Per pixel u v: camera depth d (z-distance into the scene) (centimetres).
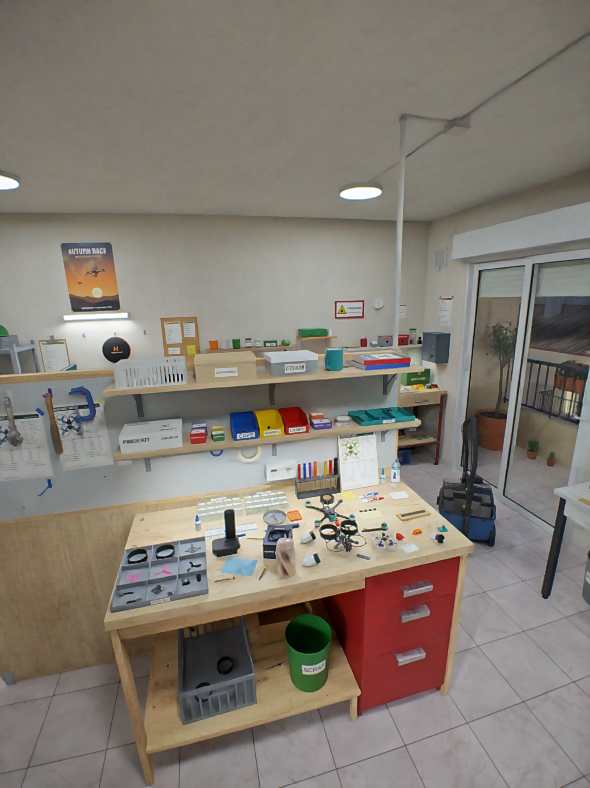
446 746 146.0
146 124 159.3
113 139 172.5
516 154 202.1
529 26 102.7
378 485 190.1
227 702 147.4
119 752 146.2
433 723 154.8
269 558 137.6
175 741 133.8
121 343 337.7
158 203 289.2
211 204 298.3
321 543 145.8
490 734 149.3
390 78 129.9
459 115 157.6
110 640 181.6
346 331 394.9
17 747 147.0
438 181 250.8
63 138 168.3
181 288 343.5
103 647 181.6
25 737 150.9
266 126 165.7
